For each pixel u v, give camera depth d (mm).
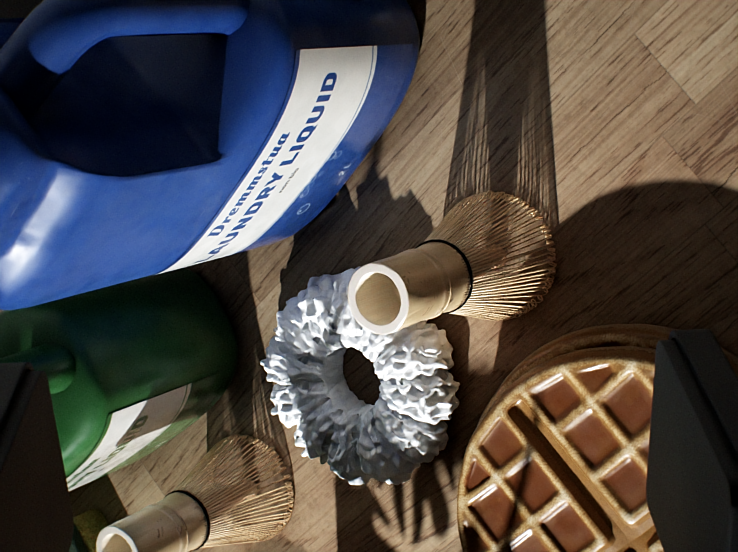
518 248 598
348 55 549
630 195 562
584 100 566
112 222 492
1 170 443
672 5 536
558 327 594
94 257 507
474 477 592
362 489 677
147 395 640
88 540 775
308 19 525
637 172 558
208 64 517
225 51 515
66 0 443
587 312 585
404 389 614
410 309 508
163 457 756
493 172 598
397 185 629
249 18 512
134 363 633
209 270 708
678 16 535
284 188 586
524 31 575
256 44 511
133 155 482
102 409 614
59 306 623
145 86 520
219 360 686
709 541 155
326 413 648
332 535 695
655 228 559
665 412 174
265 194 576
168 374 651
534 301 598
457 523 647
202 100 517
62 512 182
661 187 554
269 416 704
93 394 611
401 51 586
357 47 553
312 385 653
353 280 519
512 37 579
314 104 544
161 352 650
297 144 558
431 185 618
